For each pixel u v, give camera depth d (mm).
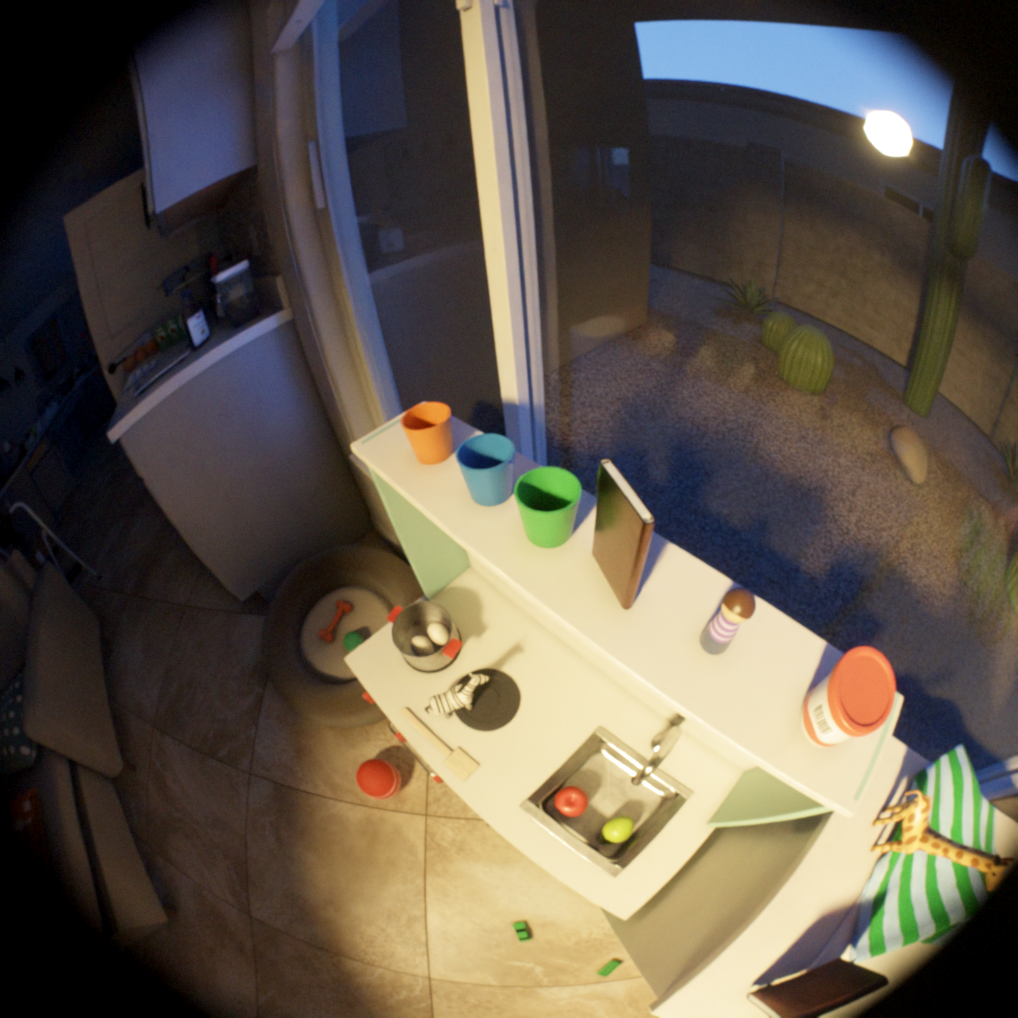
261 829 721
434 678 627
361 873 679
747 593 229
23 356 1487
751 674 251
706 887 276
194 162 392
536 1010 316
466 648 664
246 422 962
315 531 1333
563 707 582
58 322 1759
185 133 296
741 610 225
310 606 1224
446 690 612
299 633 1161
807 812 206
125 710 888
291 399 1043
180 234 1079
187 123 276
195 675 1081
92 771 456
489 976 433
